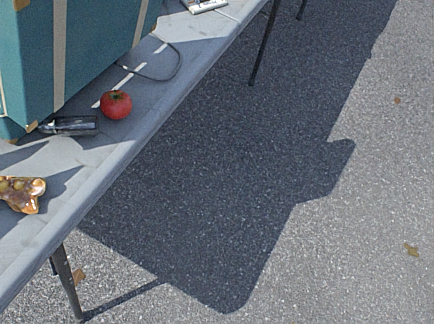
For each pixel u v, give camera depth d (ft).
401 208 5.647
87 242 4.713
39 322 4.181
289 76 6.763
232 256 4.889
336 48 7.354
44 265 4.499
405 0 8.580
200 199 5.246
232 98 6.296
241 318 4.509
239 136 5.908
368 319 4.720
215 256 4.856
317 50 7.241
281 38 7.272
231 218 5.164
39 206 2.211
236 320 4.489
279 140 5.981
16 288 2.074
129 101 2.572
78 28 1.921
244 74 6.627
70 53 2.002
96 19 2.010
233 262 4.849
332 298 4.792
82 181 2.364
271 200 5.399
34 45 1.713
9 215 2.188
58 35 1.812
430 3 8.665
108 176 2.440
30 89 1.899
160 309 4.431
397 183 5.876
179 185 5.312
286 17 7.632
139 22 2.454
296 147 5.957
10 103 2.022
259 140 5.924
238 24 3.386
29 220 2.190
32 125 2.127
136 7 2.300
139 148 2.678
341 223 5.369
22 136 2.430
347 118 6.436
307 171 5.750
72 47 1.983
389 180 5.884
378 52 7.475
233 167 5.595
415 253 5.285
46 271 4.467
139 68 2.924
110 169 2.446
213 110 6.104
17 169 2.343
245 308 4.575
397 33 7.890
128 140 2.569
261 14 7.566
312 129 6.197
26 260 2.075
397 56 7.496
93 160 2.452
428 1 8.696
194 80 3.023
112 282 4.510
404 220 5.546
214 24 3.319
